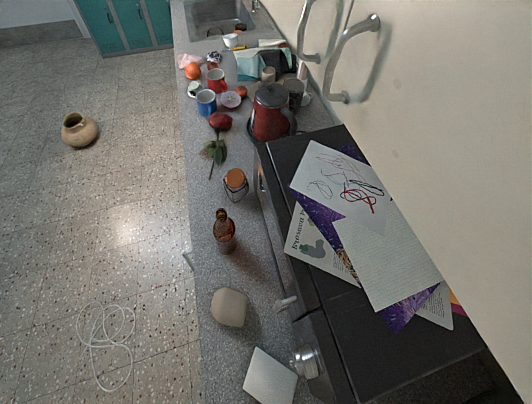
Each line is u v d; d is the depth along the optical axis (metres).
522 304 0.196
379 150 0.331
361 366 0.408
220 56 1.358
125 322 1.301
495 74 0.186
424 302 0.463
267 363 0.568
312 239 0.534
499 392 0.576
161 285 1.406
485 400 0.565
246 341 0.617
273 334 0.626
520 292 0.195
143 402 1.119
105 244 1.547
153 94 2.428
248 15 1.738
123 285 1.407
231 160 0.956
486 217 0.211
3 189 1.787
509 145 0.185
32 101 2.370
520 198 0.184
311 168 0.646
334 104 0.424
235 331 0.630
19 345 1.244
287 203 0.588
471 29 0.197
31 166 1.910
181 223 1.629
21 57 2.833
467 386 0.566
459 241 0.239
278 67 1.236
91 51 2.906
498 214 0.201
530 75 0.167
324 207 0.579
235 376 0.578
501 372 0.567
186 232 1.592
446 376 0.577
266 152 0.683
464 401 0.595
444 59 0.222
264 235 0.779
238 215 0.819
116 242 1.554
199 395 1.132
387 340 0.429
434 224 0.265
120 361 1.205
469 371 0.582
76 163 1.925
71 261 1.486
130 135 2.101
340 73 0.389
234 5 1.927
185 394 1.134
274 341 0.617
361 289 0.477
